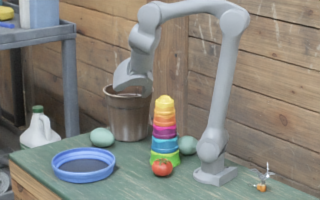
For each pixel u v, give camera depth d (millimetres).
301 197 1630
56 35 2201
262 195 1629
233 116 2201
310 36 1899
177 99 2367
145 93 1789
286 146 2055
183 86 2331
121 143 1905
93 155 1772
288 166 2067
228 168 1717
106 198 1550
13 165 1747
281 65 2001
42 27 2221
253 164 2182
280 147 2075
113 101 1869
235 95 2173
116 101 1864
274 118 2067
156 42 1630
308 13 1887
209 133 1652
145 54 1652
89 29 2750
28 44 2118
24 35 2097
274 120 2069
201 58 2259
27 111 3329
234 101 2183
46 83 3145
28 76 3237
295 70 1965
